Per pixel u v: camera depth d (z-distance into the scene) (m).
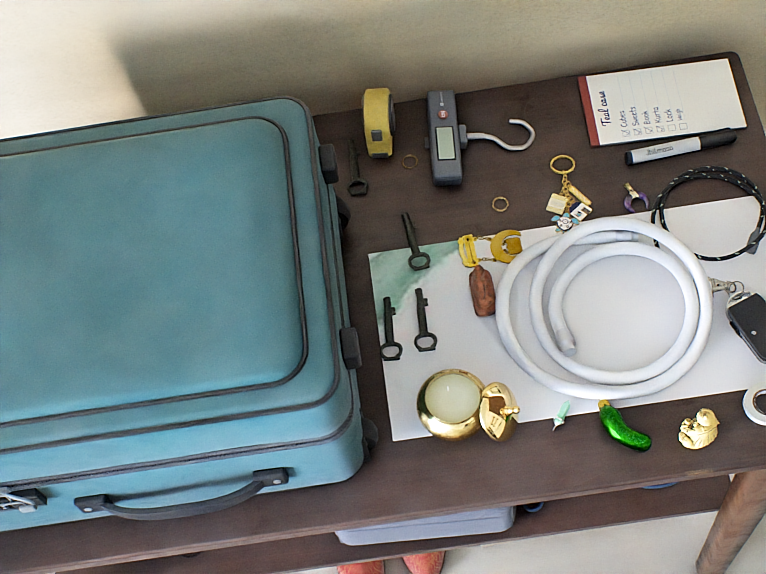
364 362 1.342
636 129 1.447
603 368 1.311
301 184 1.187
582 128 1.461
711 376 1.295
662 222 1.383
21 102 1.462
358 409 1.236
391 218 1.426
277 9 1.370
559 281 1.349
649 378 1.290
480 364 1.327
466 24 1.434
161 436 1.091
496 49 1.483
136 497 1.222
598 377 1.292
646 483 1.256
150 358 1.102
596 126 1.454
